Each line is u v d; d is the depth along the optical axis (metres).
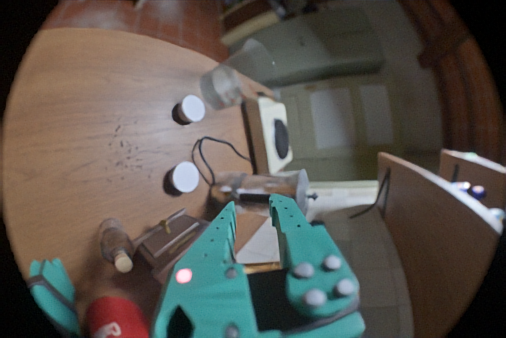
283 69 1.398
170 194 0.216
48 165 0.051
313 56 1.194
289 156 0.597
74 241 0.071
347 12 0.795
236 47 1.593
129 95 0.149
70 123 0.077
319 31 1.056
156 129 0.196
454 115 0.497
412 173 0.188
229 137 0.359
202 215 0.273
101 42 0.081
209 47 1.378
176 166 0.211
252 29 1.383
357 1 0.838
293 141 1.785
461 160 0.136
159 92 0.194
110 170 0.133
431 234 0.100
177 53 0.212
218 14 1.442
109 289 0.089
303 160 1.806
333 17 0.907
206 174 0.290
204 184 0.284
